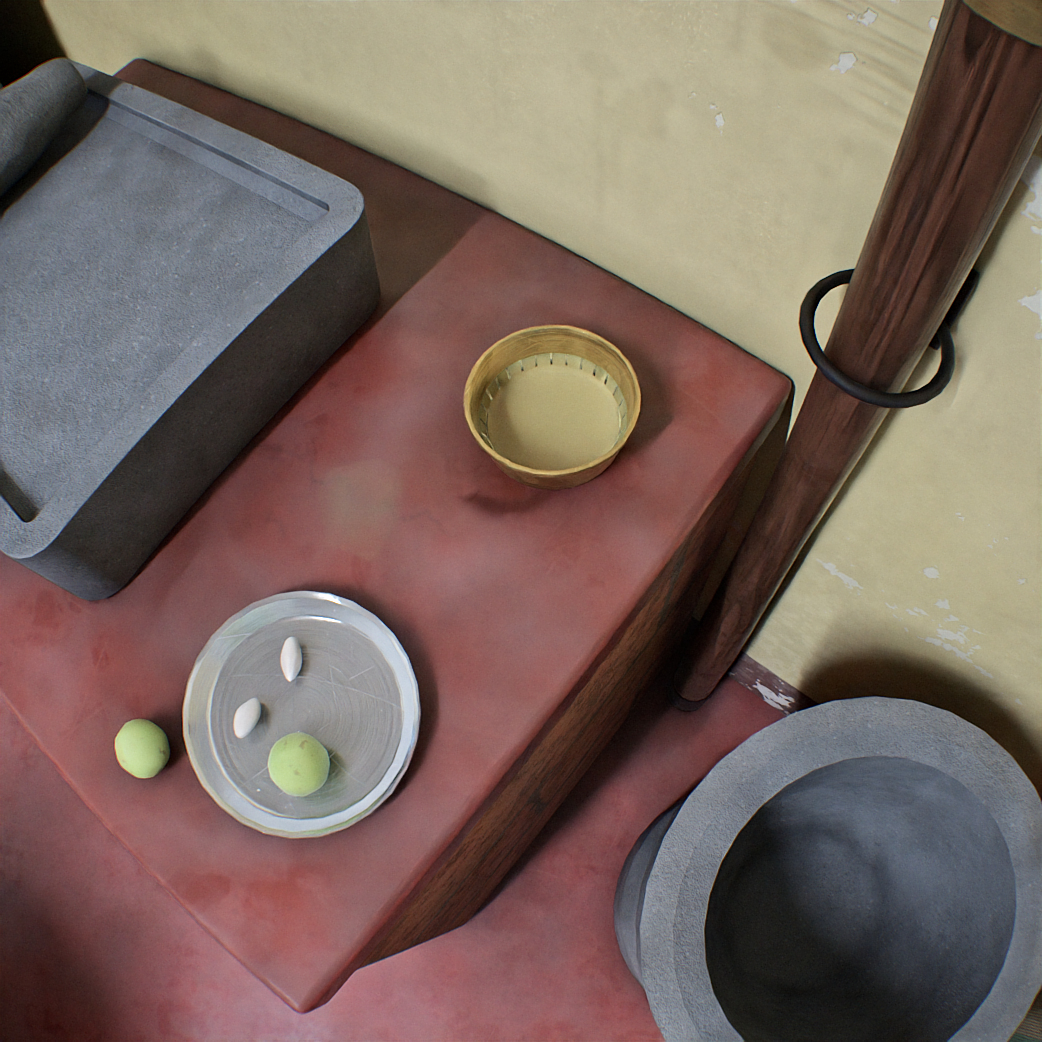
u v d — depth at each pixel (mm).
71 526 424
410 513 516
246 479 531
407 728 459
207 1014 966
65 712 473
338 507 520
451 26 469
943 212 279
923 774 595
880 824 693
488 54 473
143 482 462
